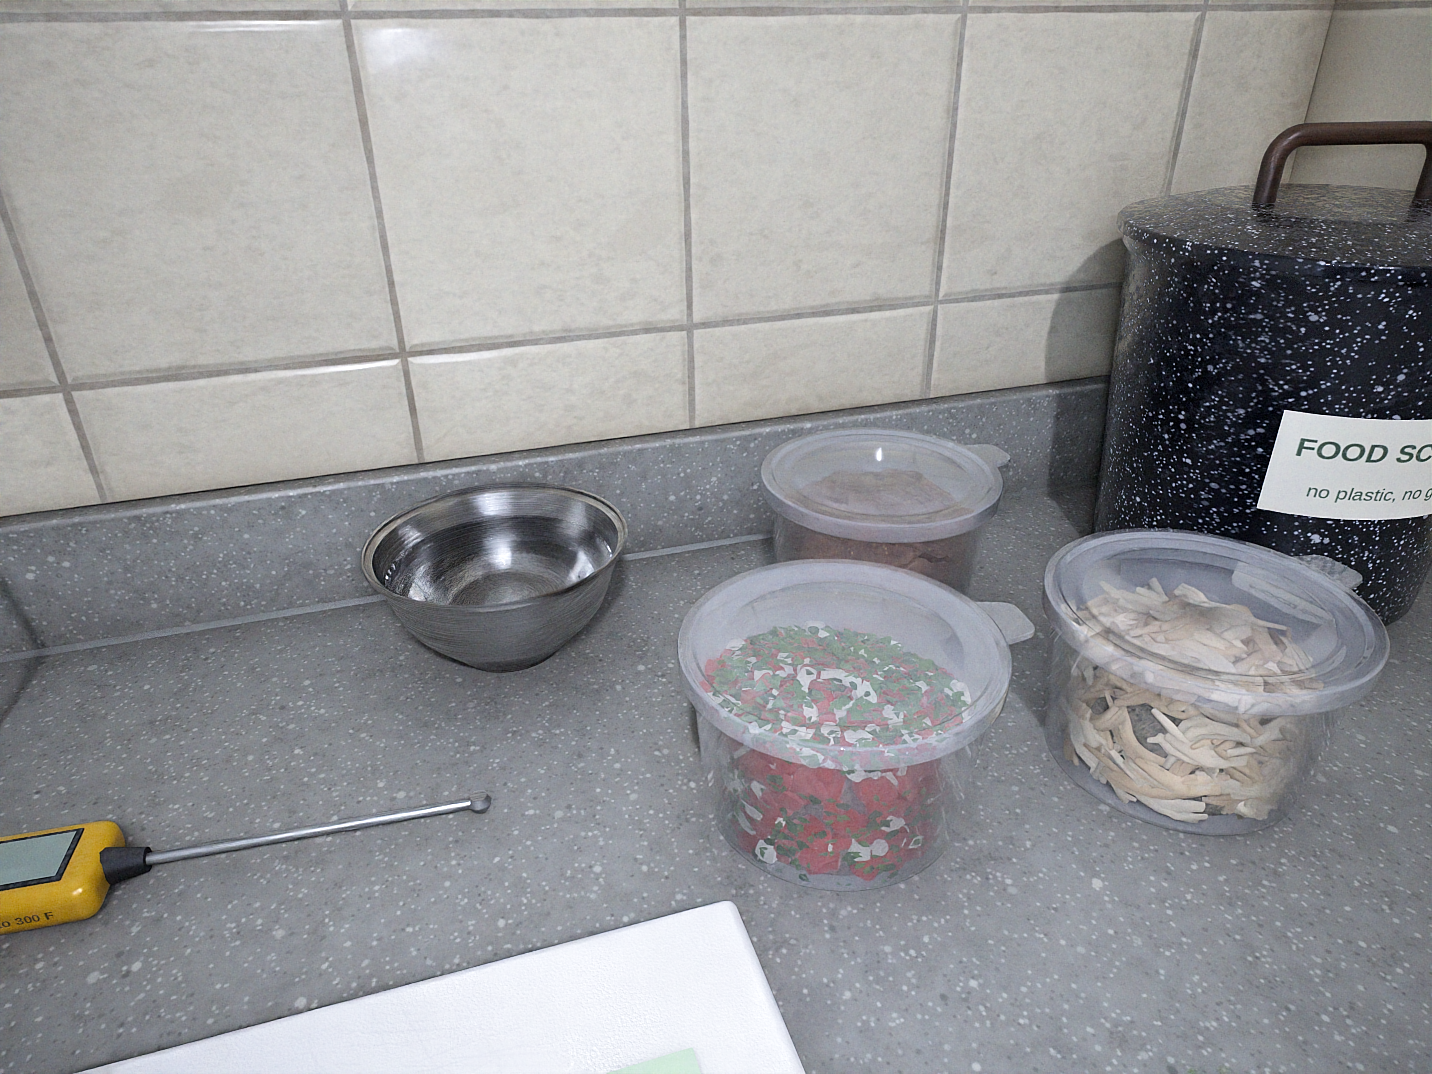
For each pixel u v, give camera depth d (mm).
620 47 443
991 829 363
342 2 403
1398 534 441
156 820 372
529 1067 256
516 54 431
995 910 329
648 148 467
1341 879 340
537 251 472
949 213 531
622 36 441
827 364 550
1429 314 385
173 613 486
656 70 452
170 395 451
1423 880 339
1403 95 517
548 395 507
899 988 303
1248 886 337
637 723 421
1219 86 547
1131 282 477
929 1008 297
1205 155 564
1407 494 428
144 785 390
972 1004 298
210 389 455
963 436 587
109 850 339
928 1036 289
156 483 467
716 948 288
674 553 558
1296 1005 296
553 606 414
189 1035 292
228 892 340
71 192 404
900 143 504
